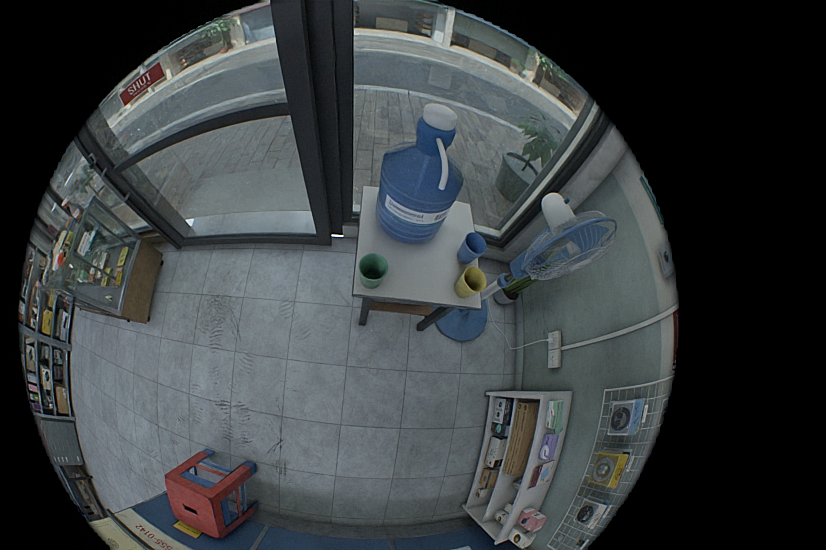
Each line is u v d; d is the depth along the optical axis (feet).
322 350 4.394
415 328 4.454
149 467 3.798
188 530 2.101
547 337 3.336
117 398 4.123
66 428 2.876
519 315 4.325
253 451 4.033
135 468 3.736
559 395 2.395
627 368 1.243
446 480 3.883
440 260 2.528
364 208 2.650
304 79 1.328
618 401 1.229
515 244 3.936
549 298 3.331
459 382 4.260
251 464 3.866
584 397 2.091
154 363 4.331
